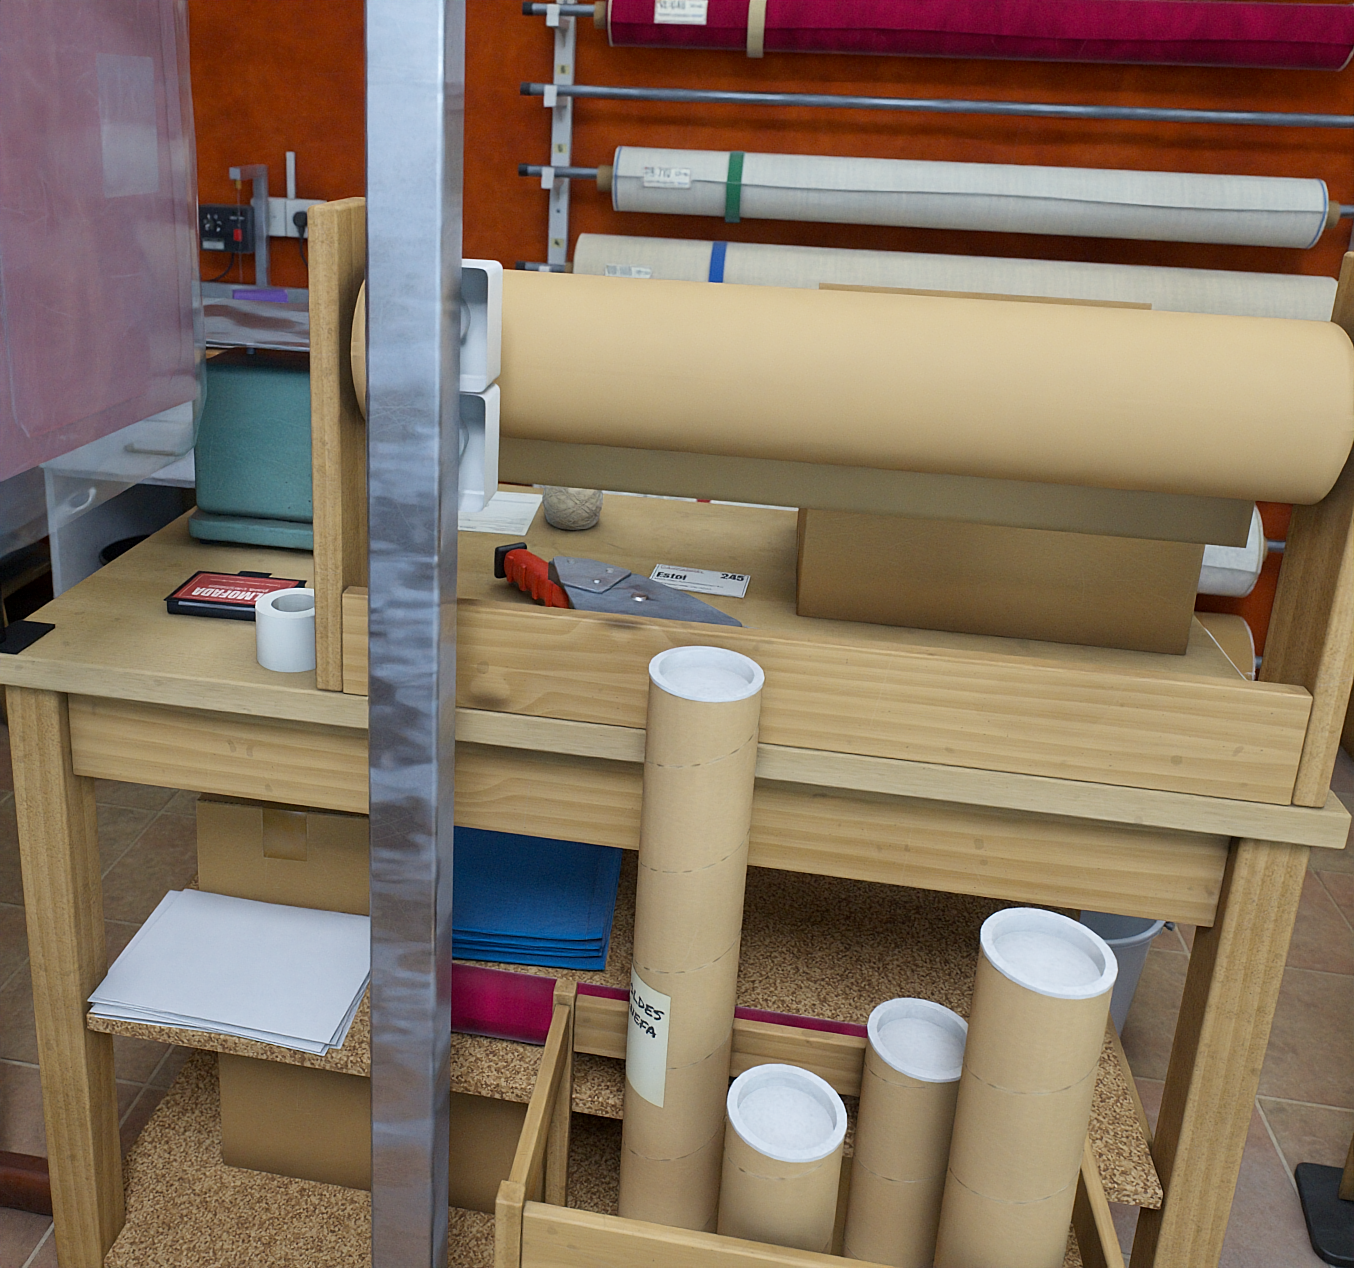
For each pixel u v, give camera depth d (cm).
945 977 125.3
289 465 128.1
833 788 97.9
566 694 96.7
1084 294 240.5
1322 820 88.8
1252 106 247.3
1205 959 96.7
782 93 247.9
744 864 88.4
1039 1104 75.2
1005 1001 75.1
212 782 107.8
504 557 122.3
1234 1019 95.5
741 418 88.3
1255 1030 95.4
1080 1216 86.8
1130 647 114.4
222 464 129.3
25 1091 165.4
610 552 134.0
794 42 241.8
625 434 91.4
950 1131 88.6
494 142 274.6
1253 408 81.9
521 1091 109.3
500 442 105.7
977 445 86.2
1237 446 82.8
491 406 83.1
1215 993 95.2
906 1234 90.7
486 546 134.2
